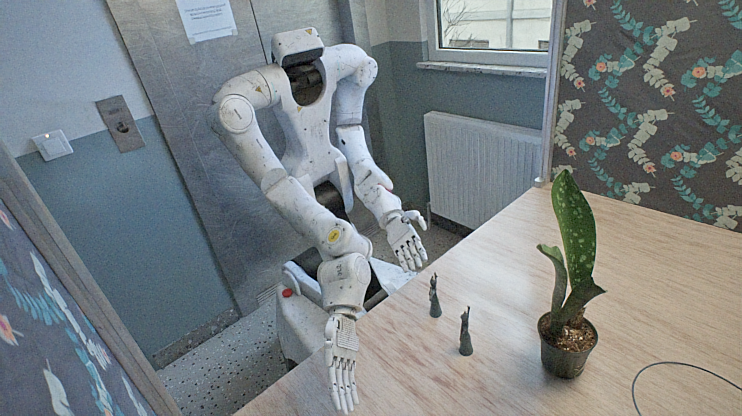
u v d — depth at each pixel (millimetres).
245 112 970
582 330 763
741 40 887
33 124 1297
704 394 714
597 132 1212
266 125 1911
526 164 1704
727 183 1021
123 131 1462
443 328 930
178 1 1518
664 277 959
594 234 735
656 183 1148
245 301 2036
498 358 841
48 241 505
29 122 1289
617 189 1241
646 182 1168
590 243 743
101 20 1327
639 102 1092
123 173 1509
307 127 1144
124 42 1376
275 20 1782
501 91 1741
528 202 1322
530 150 1656
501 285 1019
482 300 986
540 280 1013
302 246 2285
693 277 945
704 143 1021
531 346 853
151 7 1471
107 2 1313
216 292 1925
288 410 813
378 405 792
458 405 767
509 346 861
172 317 1818
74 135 1376
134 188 1550
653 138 1104
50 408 265
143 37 1407
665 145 1089
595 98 1174
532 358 828
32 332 312
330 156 1255
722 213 1057
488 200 1958
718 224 1075
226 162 1839
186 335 1882
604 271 1006
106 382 457
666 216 1152
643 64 1046
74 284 534
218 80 1704
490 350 860
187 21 1558
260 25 1746
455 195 2124
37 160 1332
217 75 1695
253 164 1030
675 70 1000
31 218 486
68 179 1404
